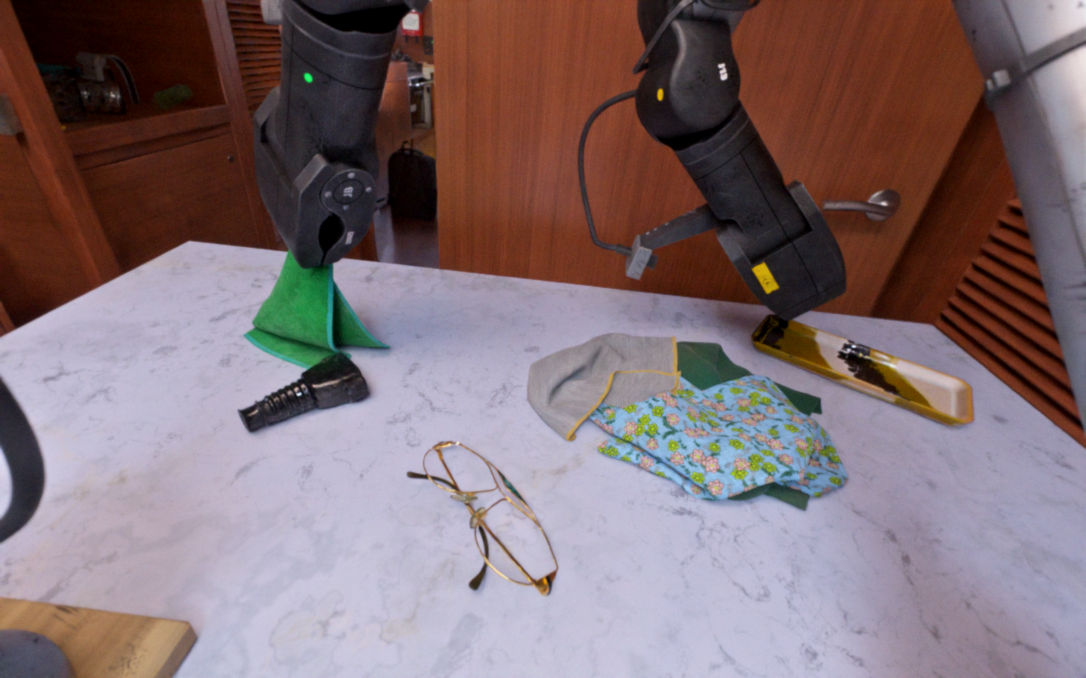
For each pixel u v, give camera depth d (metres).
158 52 1.410
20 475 0.120
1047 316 0.584
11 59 0.810
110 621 0.254
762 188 0.417
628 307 0.646
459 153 0.745
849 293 0.804
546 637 0.282
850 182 0.714
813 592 0.321
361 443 0.399
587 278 0.835
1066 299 0.164
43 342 0.476
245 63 1.524
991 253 0.663
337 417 0.422
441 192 0.780
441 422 0.428
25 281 1.049
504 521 0.347
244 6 1.498
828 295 0.467
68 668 0.229
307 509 0.341
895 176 0.704
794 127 0.683
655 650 0.281
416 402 0.448
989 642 0.302
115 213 1.139
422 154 3.194
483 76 0.686
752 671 0.276
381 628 0.279
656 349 0.529
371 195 0.381
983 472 0.433
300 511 0.340
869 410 0.497
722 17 0.373
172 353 0.479
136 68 1.439
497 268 0.841
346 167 0.347
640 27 0.404
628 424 0.413
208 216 1.435
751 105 0.673
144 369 0.455
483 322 0.581
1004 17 0.173
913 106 0.656
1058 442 0.479
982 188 0.692
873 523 0.374
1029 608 0.324
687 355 0.498
